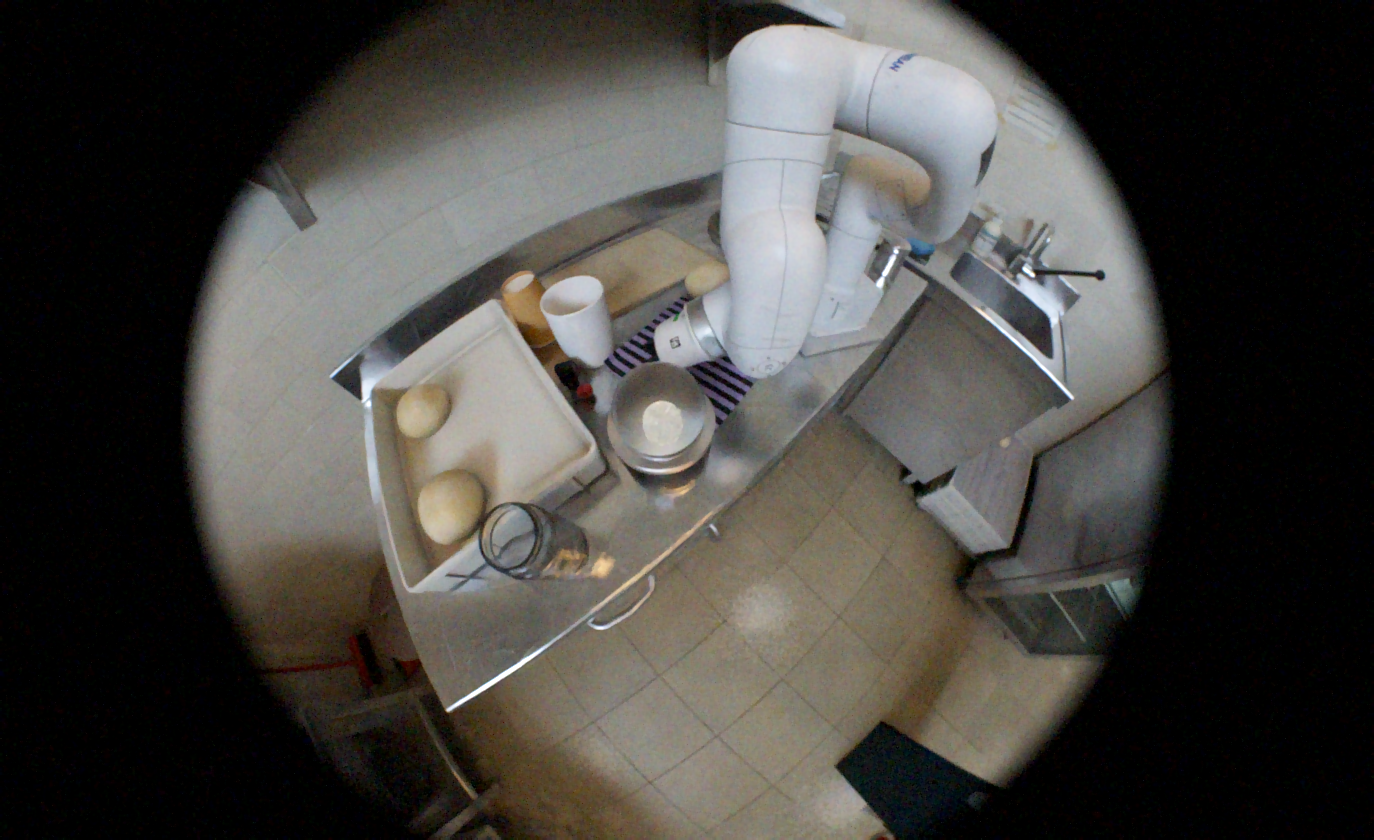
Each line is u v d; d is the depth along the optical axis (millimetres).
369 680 675
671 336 338
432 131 276
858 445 1312
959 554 998
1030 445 917
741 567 1078
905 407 933
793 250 177
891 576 1001
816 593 1004
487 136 341
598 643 942
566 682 859
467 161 351
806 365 454
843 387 439
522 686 837
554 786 620
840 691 796
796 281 193
